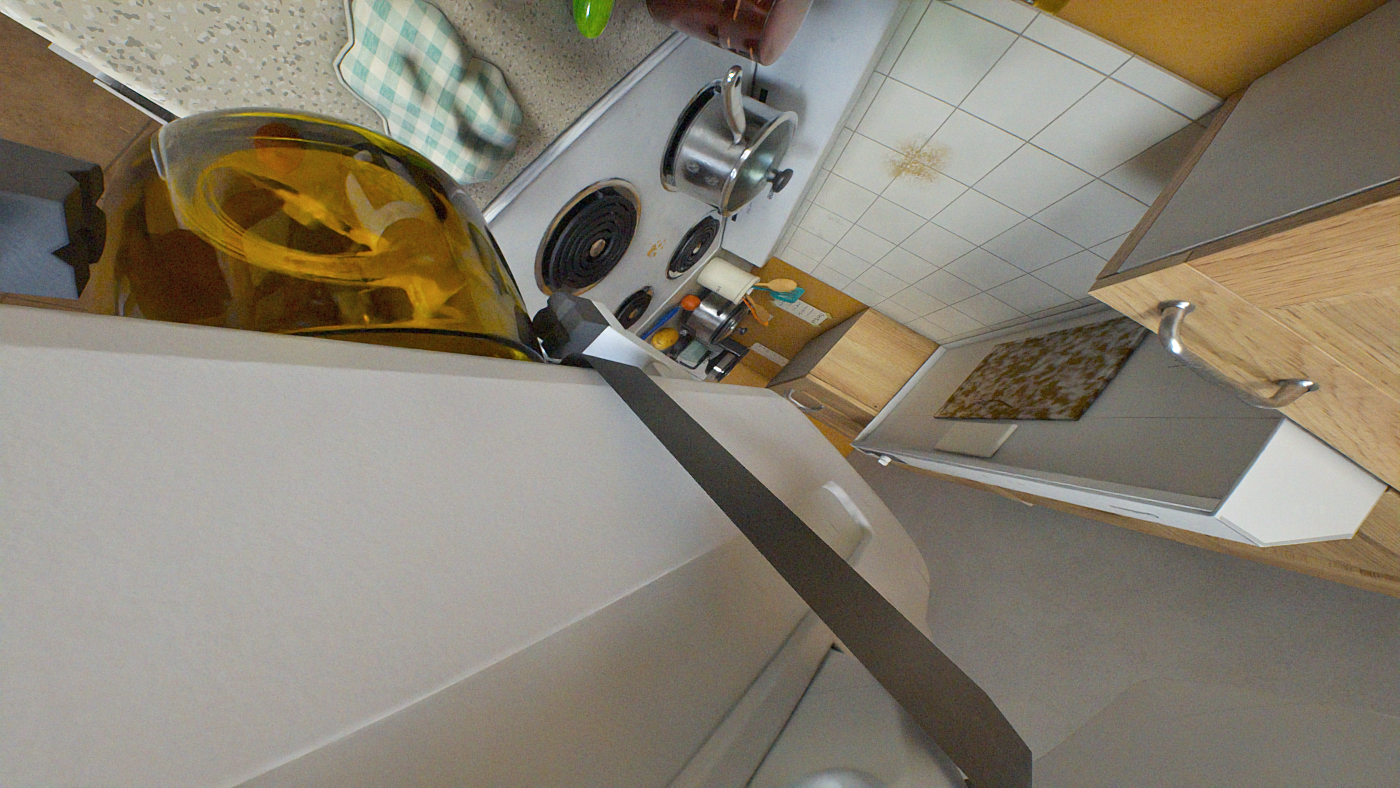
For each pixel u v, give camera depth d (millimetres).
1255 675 551
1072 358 587
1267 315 219
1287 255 184
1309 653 518
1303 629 544
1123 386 474
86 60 119
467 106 223
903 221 698
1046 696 789
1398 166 142
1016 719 797
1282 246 182
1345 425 246
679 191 625
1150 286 255
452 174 256
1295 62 248
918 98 472
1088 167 432
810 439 99
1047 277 625
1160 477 357
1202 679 604
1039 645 888
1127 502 356
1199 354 279
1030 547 1120
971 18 359
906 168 586
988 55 383
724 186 500
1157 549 835
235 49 148
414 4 176
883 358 1053
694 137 472
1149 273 247
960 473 640
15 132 479
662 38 336
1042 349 670
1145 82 326
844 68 436
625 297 811
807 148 590
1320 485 274
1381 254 156
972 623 1081
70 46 113
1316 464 276
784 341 1815
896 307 990
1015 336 791
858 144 593
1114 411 460
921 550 1486
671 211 661
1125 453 407
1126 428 429
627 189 495
